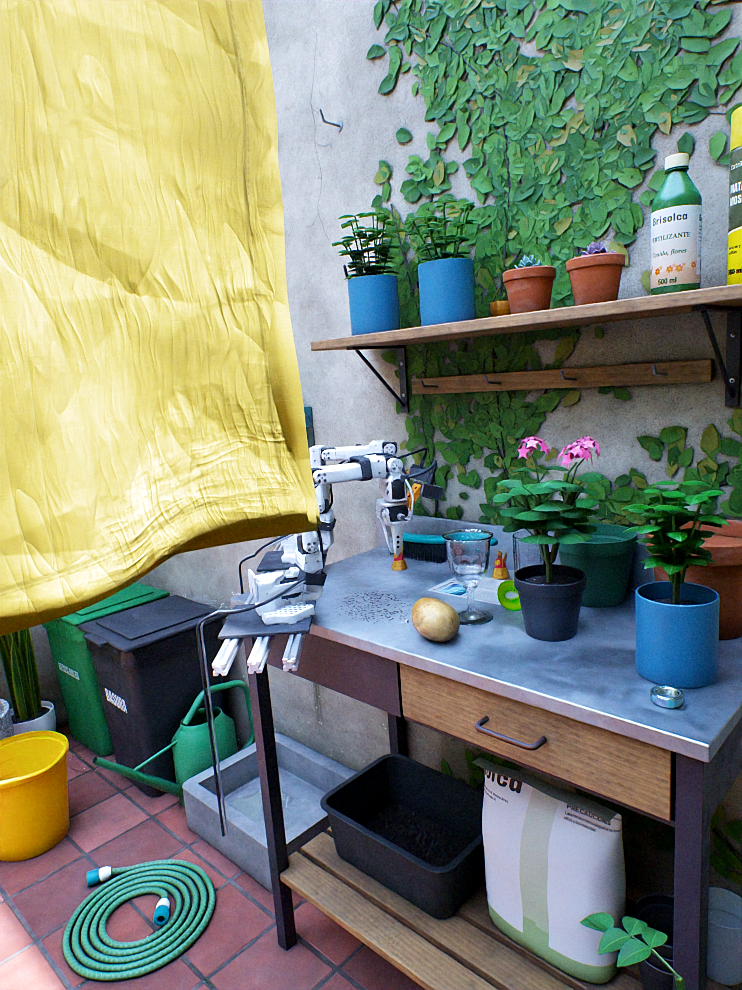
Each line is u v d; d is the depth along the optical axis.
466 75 1.258
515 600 1.138
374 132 1.436
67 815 1.914
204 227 0.438
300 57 1.544
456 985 1.142
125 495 0.399
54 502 0.355
